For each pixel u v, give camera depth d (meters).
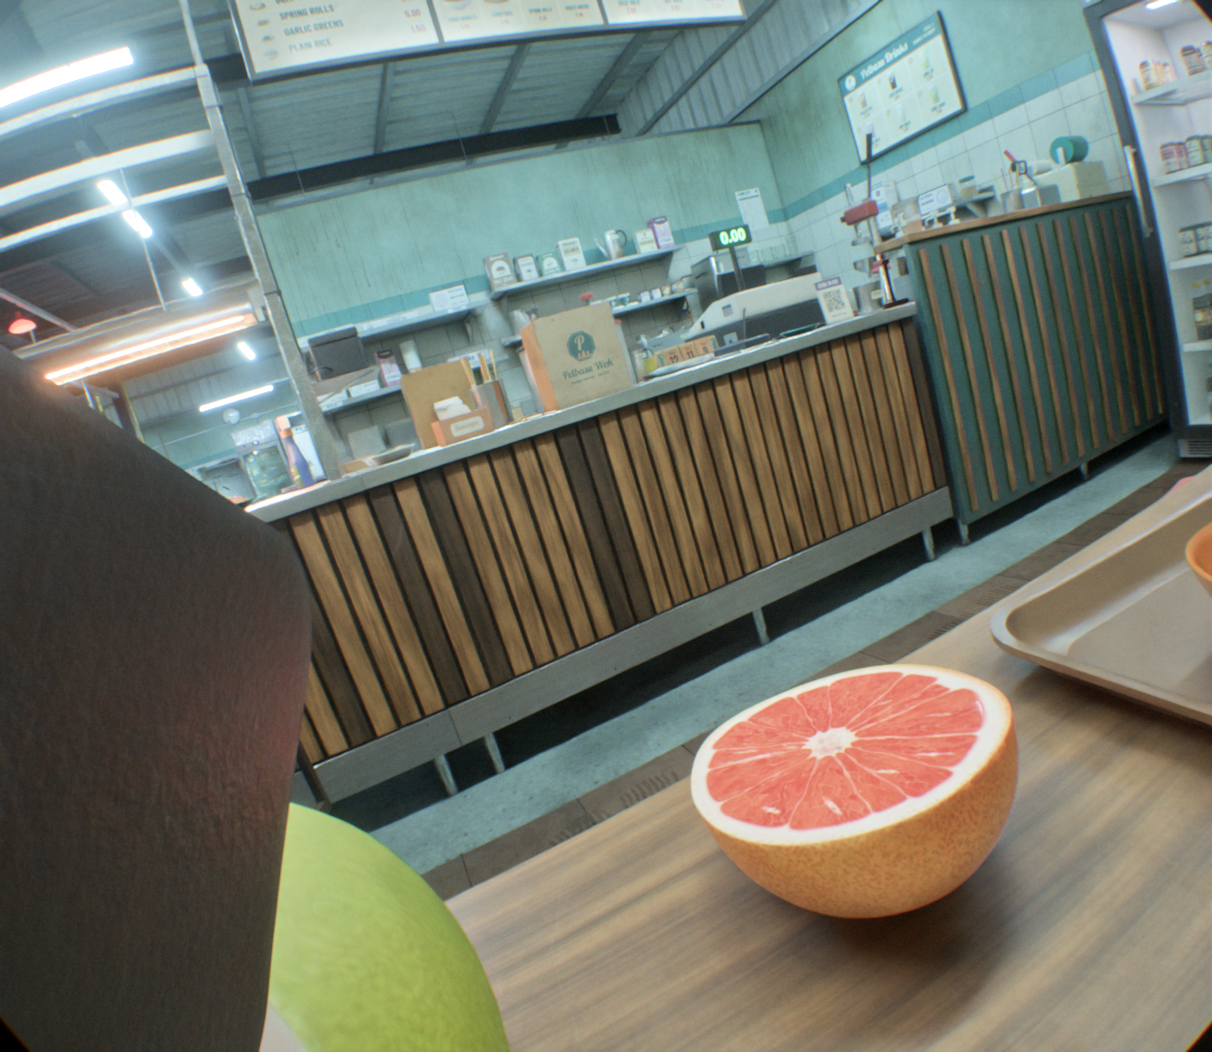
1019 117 3.078
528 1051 0.188
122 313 7.355
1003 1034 0.150
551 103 5.948
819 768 0.202
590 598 1.825
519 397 4.291
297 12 1.711
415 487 1.632
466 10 1.879
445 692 1.701
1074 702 0.266
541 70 5.239
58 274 5.754
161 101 3.479
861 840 0.164
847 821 0.171
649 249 4.382
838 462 2.110
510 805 1.671
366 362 1.915
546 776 1.756
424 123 5.557
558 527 1.775
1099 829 0.200
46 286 5.930
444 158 5.931
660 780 1.590
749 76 4.718
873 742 0.203
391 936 0.119
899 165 3.847
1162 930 0.157
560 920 0.241
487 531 1.719
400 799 1.853
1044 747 0.248
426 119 5.492
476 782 1.829
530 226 4.224
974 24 3.069
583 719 2.004
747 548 1.996
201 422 11.051
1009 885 0.194
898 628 1.960
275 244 3.695
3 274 4.720
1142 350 2.655
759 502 1.998
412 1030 0.106
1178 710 0.212
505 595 1.738
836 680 0.257
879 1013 0.168
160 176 4.797
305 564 1.567
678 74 5.435
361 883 0.127
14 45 2.640
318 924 0.110
